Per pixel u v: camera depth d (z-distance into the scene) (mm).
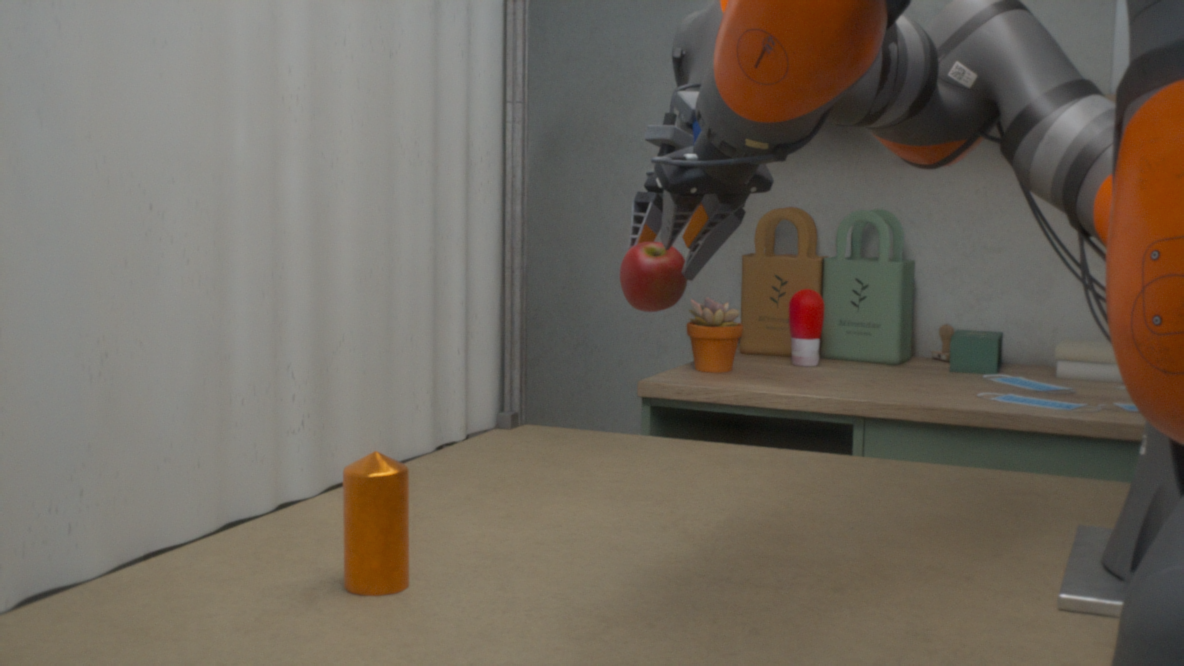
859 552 1634
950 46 1660
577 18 3163
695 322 2662
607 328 3217
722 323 2642
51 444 1438
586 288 3228
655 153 3119
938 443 2328
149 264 1561
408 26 2043
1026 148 1585
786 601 1446
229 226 1689
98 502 1495
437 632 1336
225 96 1665
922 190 2878
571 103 3193
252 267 1724
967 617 1403
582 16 3157
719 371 2642
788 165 2992
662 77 3092
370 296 1983
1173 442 906
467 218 2254
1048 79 1586
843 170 2943
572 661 1263
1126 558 1482
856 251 2891
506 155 2335
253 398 1745
